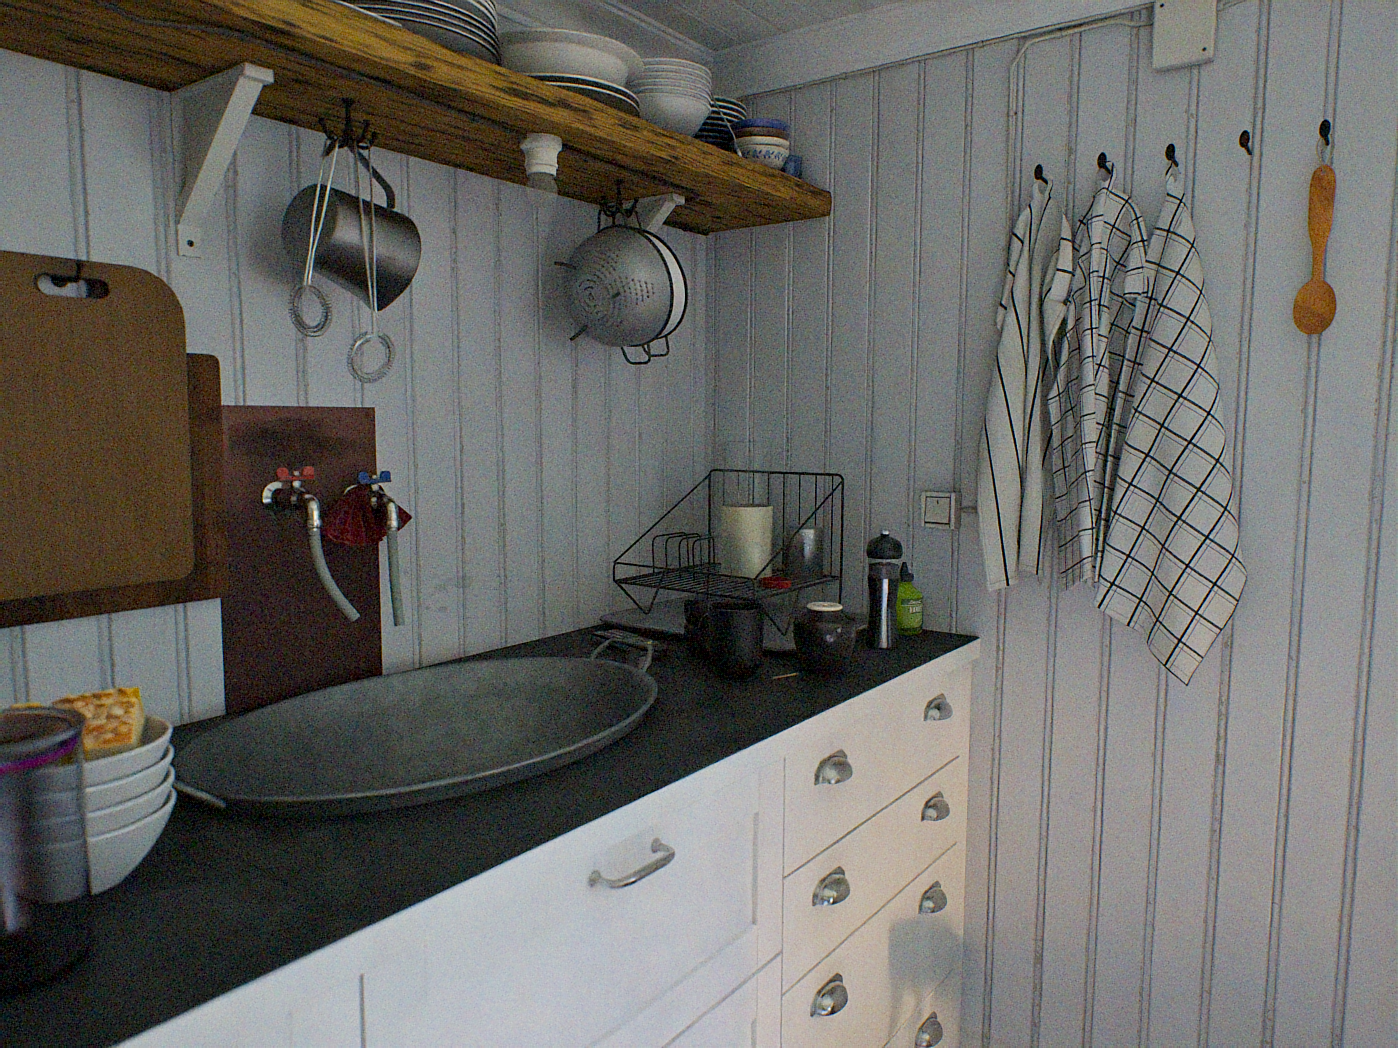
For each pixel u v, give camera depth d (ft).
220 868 2.747
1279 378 4.759
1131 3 4.992
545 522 5.646
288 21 3.210
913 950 5.344
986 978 5.909
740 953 3.922
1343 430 4.622
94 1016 2.064
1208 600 4.745
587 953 3.213
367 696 4.451
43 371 3.471
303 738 4.152
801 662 4.969
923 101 5.722
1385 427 4.533
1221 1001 5.133
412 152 4.692
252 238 4.154
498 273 5.252
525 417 5.472
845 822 4.591
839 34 5.806
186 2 3.015
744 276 6.537
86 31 3.243
